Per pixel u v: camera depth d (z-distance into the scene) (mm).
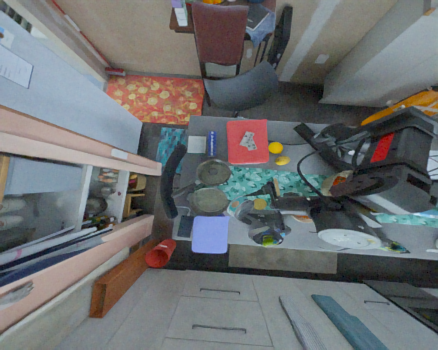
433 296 1181
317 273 1430
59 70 734
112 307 873
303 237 566
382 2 873
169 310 858
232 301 959
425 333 831
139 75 1563
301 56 1260
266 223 264
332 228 148
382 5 887
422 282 1421
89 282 814
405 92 1259
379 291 1182
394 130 196
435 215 502
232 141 501
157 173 1421
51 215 784
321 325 833
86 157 677
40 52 656
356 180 169
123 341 695
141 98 1546
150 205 1480
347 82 1195
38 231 761
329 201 176
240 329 755
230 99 750
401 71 1055
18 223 762
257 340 724
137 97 1547
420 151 166
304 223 570
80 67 1470
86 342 679
